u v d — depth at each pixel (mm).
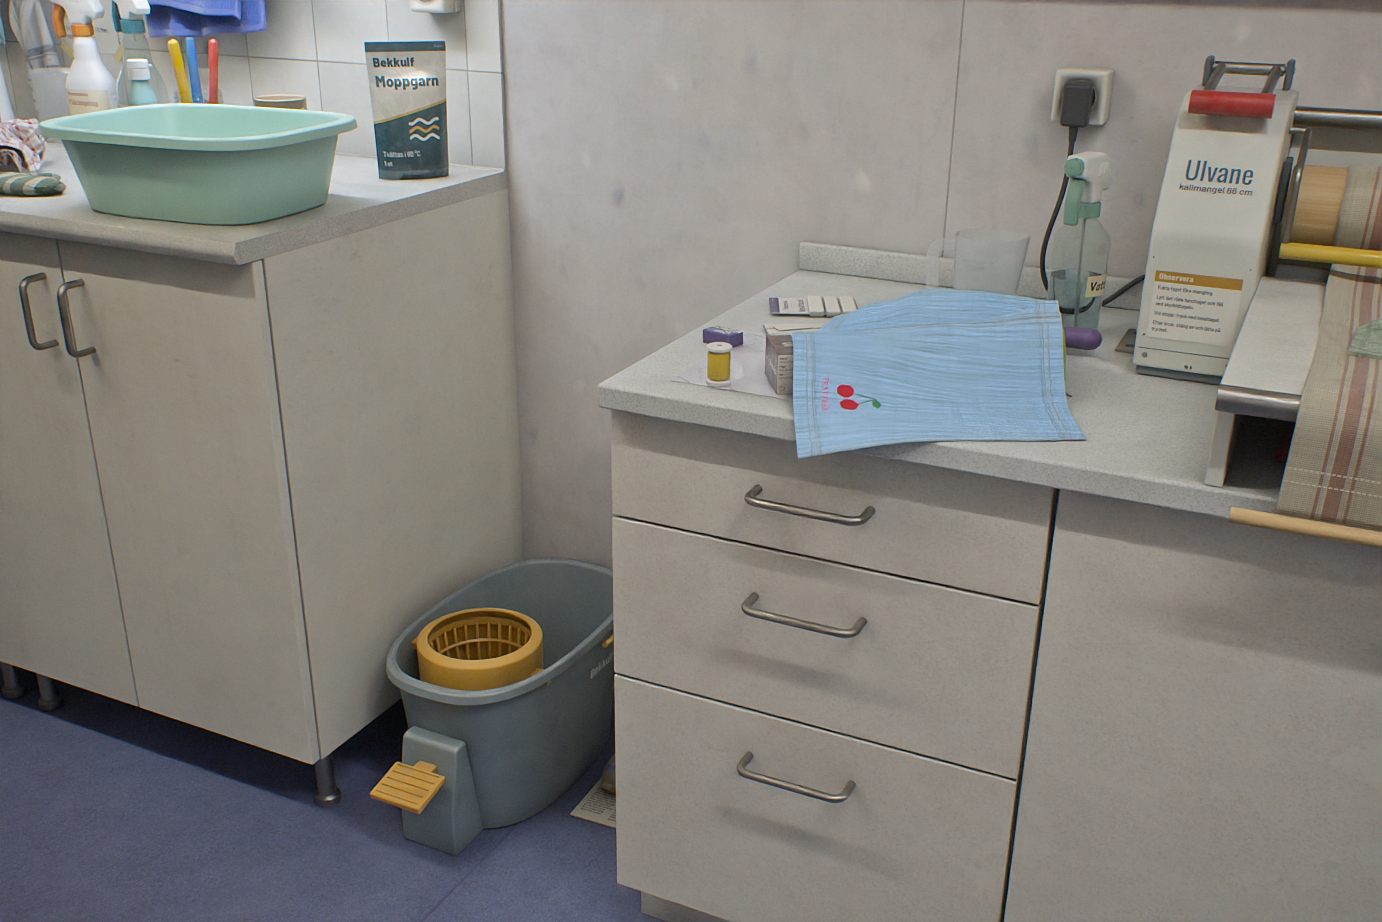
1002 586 1361
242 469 1806
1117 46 1680
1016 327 1444
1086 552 1309
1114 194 1743
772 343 1450
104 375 1862
